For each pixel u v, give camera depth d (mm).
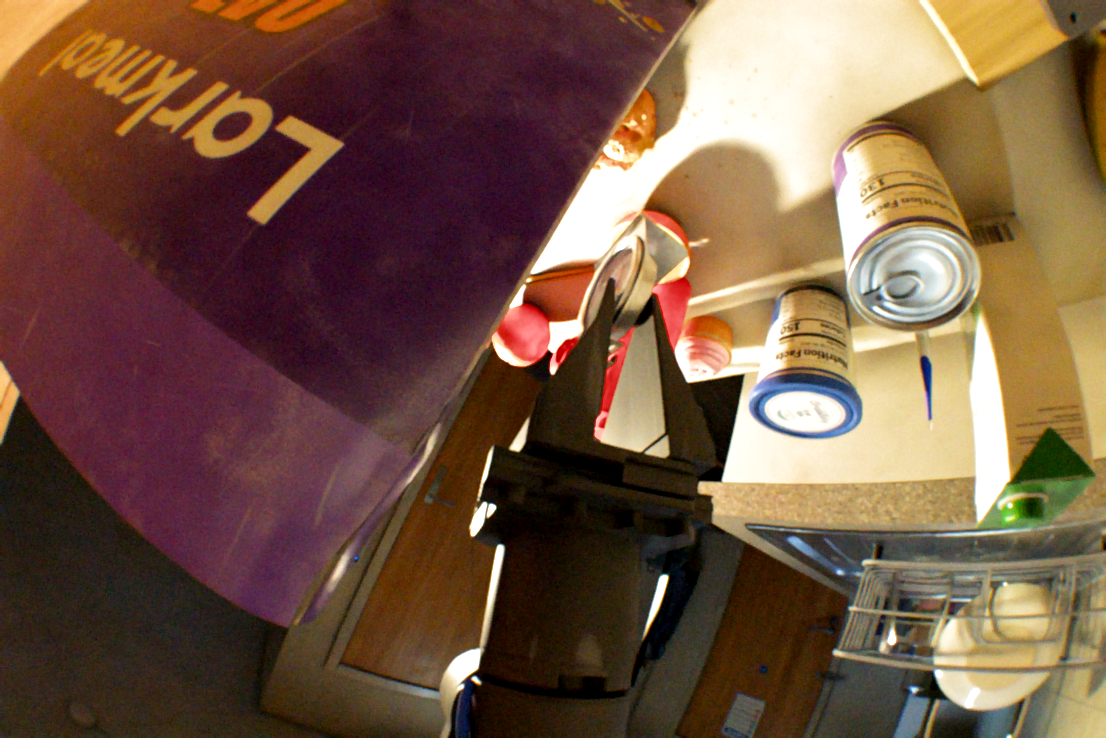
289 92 51
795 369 255
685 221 307
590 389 130
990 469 125
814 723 1302
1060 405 85
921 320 156
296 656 1256
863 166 159
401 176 55
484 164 62
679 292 351
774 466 376
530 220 62
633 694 2249
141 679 653
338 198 50
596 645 102
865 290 164
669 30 117
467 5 75
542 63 77
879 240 134
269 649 1470
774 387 260
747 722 1601
